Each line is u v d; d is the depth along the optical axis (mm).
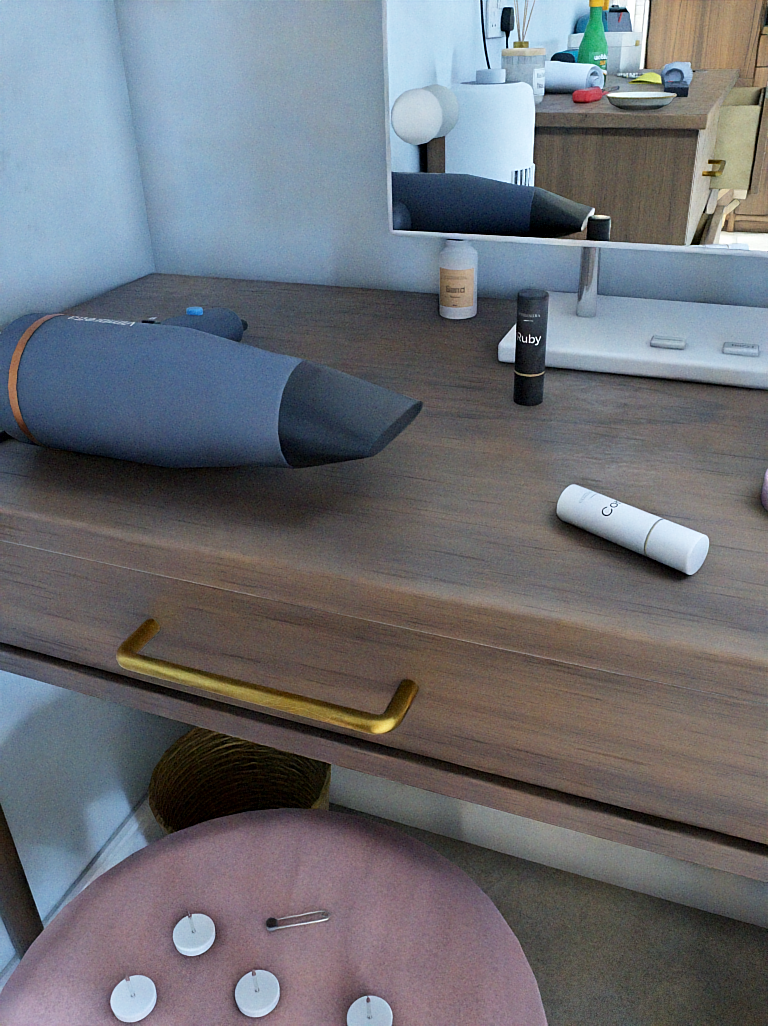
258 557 431
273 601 462
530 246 797
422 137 624
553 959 1044
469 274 735
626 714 411
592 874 1137
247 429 460
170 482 504
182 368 467
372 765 488
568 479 491
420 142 631
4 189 747
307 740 499
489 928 599
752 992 998
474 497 477
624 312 704
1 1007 567
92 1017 540
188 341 478
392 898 608
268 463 477
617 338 649
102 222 869
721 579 401
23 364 497
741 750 396
